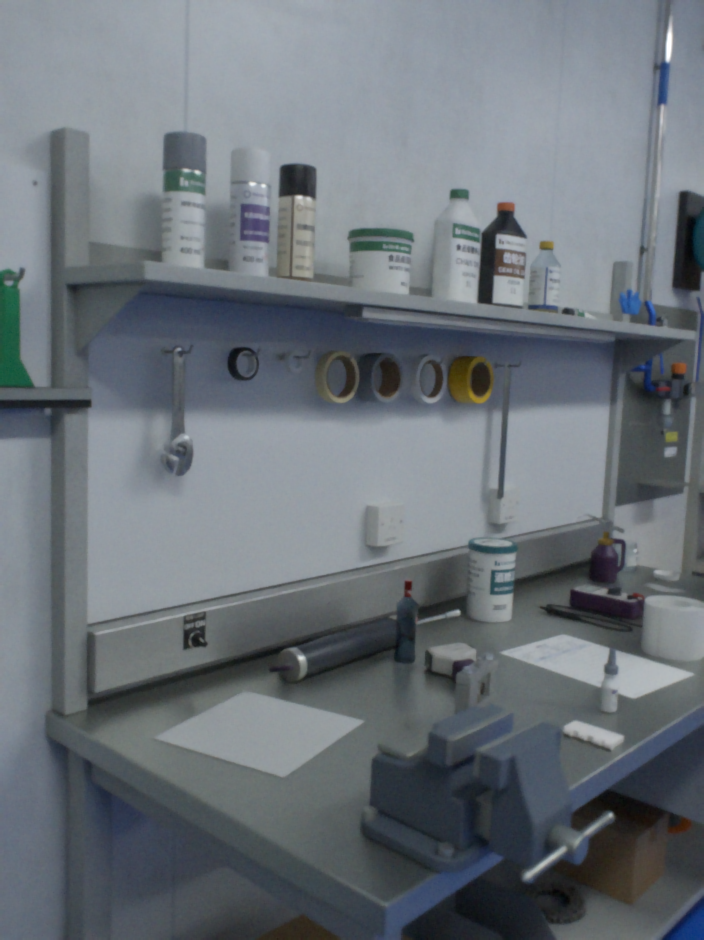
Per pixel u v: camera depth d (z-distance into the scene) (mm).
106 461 1406
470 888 1922
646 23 2567
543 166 2259
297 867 1021
